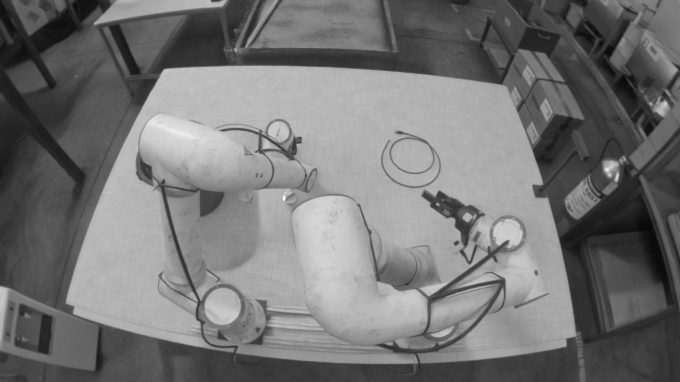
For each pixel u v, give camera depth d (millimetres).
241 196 1143
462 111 1452
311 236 492
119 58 2995
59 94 2726
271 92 1492
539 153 2248
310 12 1875
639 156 1196
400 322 451
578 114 1907
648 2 2413
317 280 457
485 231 725
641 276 1491
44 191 2067
